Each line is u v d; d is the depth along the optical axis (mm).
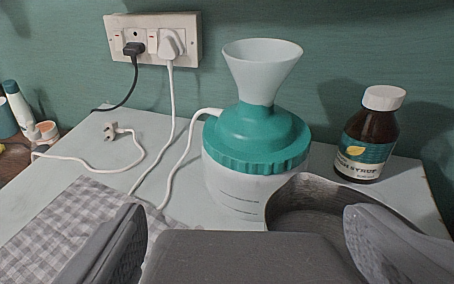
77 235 389
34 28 685
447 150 408
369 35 371
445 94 376
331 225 236
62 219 415
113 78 640
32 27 686
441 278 88
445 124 392
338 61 401
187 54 475
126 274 126
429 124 398
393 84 388
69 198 446
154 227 379
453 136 397
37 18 661
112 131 538
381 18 358
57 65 716
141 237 150
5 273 361
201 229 61
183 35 459
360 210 120
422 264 92
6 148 806
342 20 375
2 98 851
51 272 352
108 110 620
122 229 128
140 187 442
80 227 399
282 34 418
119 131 545
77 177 483
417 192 371
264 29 427
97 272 101
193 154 484
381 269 111
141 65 579
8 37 756
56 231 400
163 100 600
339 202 217
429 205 358
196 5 458
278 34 421
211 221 375
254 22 428
